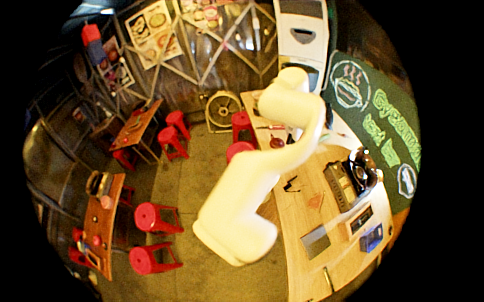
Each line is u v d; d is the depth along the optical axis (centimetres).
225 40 119.4
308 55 90.3
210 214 17.0
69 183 95.1
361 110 77.7
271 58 205.3
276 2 56.2
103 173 79.6
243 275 67.9
